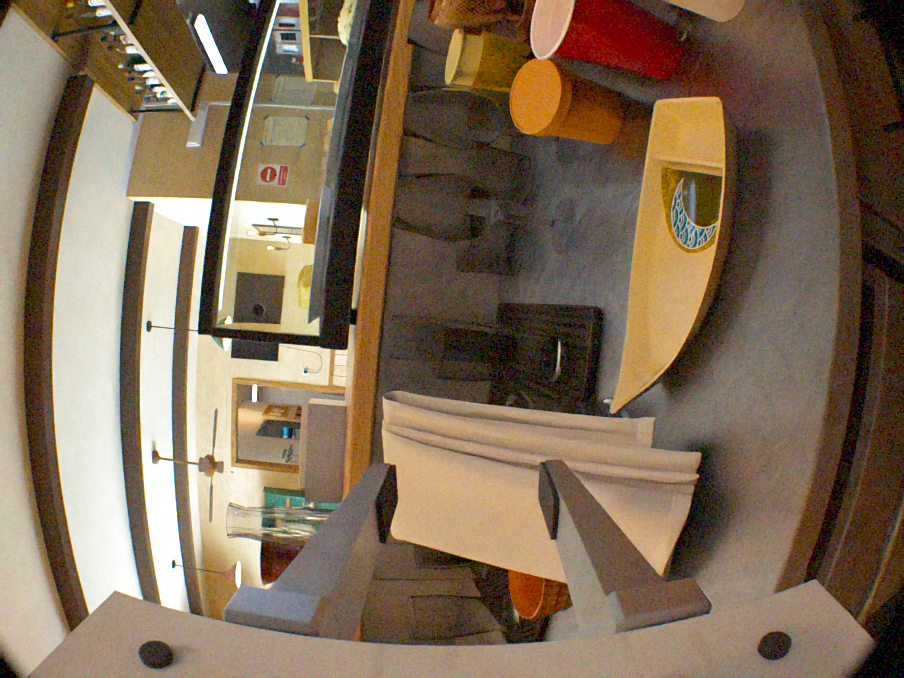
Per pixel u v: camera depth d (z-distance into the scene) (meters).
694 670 0.051
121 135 2.576
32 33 1.232
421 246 0.777
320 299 0.798
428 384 0.793
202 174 2.984
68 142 1.754
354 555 0.113
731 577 0.250
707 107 0.282
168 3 1.782
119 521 2.961
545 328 0.603
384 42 0.728
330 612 0.084
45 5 1.194
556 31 0.382
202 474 5.447
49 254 1.790
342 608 0.097
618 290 0.450
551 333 0.568
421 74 0.757
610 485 0.304
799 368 0.229
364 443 0.760
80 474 2.394
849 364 0.206
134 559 3.161
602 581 0.091
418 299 0.781
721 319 0.305
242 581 5.606
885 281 0.306
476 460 0.342
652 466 0.306
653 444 0.371
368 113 0.733
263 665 0.059
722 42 0.282
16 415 1.689
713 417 0.303
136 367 3.155
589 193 0.516
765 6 0.224
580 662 0.059
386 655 0.064
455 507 0.363
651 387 0.368
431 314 0.787
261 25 0.687
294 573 0.099
